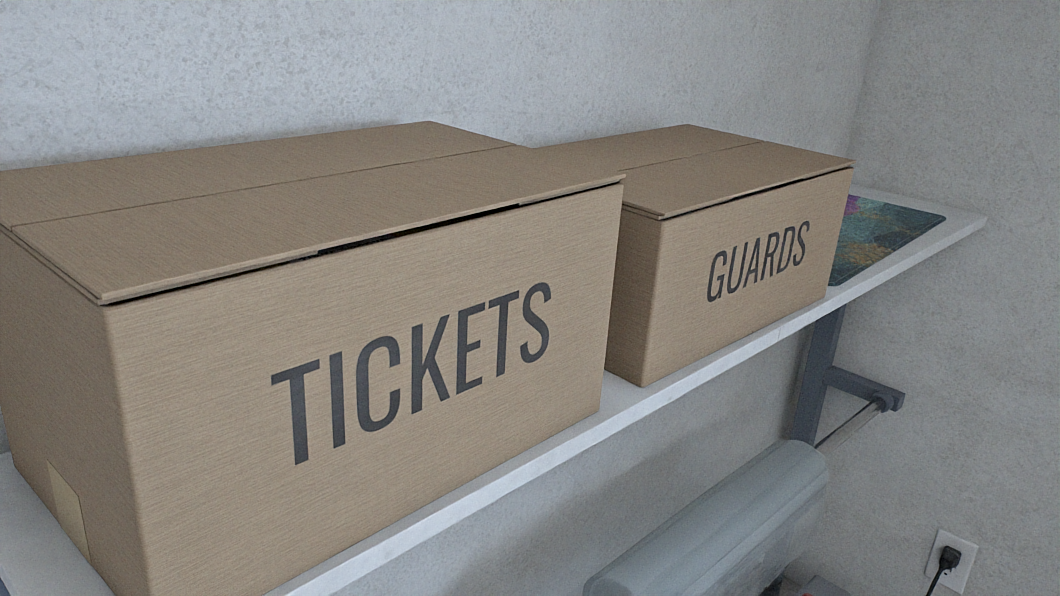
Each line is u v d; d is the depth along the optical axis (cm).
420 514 52.6
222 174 51.2
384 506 50.4
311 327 41.9
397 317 46.1
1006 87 126.8
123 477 37.9
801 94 126.8
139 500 37.8
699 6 100.0
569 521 117.5
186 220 42.6
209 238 40.4
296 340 41.4
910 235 116.1
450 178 53.9
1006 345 136.1
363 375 45.6
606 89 92.2
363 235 42.5
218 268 37.0
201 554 41.4
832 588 157.5
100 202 44.5
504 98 81.2
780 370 157.4
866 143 143.8
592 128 92.7
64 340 38.9
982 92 129.3
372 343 45.3
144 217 42.6
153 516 38.6
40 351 42.4
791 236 81.0
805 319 88.4
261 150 57.5
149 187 47.6
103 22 53.3
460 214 47.2
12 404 50.2
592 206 56.5
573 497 116.1
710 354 77.0
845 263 103.1
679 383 71.8
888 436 154.6
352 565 48.7
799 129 130.2
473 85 77.7
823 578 160.0
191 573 41.3
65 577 45.8
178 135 59.0
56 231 39.9
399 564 92.8
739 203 71.4
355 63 67.7
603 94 92.1
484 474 57.1
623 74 93.6
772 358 152.6
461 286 49.2
